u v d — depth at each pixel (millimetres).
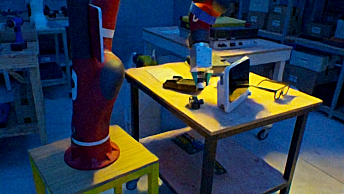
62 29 2936
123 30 4536
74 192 951
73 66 979
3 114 2234
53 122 2711
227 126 1049
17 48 1879
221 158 1642
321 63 3077
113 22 1151
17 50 1901
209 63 1220
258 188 1421
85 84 988
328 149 2461
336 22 4682
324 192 1960
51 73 3115
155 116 2221
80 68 968
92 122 1020
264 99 1295
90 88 999
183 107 1185
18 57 1827
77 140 1058
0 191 1851
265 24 3652
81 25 916
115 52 4600
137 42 4732
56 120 2749
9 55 1796
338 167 2229
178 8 4725
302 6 5330
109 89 1000
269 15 3530
